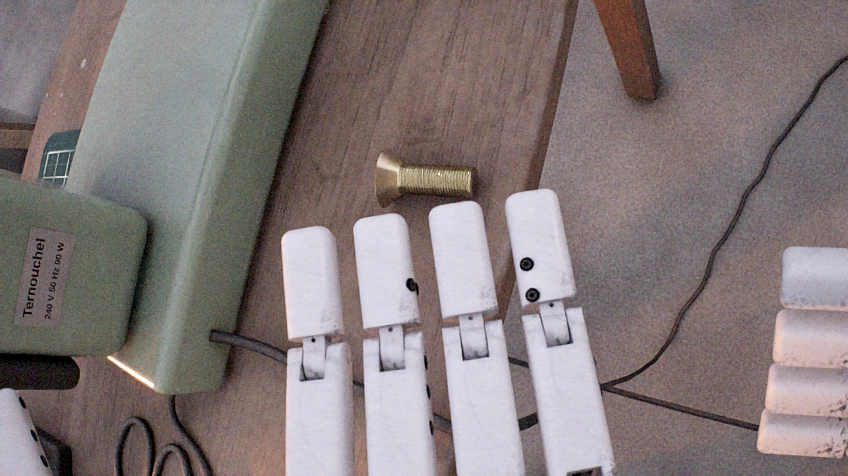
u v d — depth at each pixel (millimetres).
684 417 860
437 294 299
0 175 230
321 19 351
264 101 325
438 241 147
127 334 313
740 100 887
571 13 301
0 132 1097
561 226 145
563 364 131
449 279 144
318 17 346
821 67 822
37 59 2077
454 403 131
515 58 299
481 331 141
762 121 866
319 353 145
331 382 138
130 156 340
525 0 301
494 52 305
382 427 130
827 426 136
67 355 276
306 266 150
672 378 880
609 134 987
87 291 277
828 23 820
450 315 142
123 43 370
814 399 130
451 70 315
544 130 296
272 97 329
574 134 1016
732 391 831
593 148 997
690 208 907
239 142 315
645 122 961
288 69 335
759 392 810
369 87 338
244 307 355
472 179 284
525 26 299
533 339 136
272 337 342
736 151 882
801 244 812
